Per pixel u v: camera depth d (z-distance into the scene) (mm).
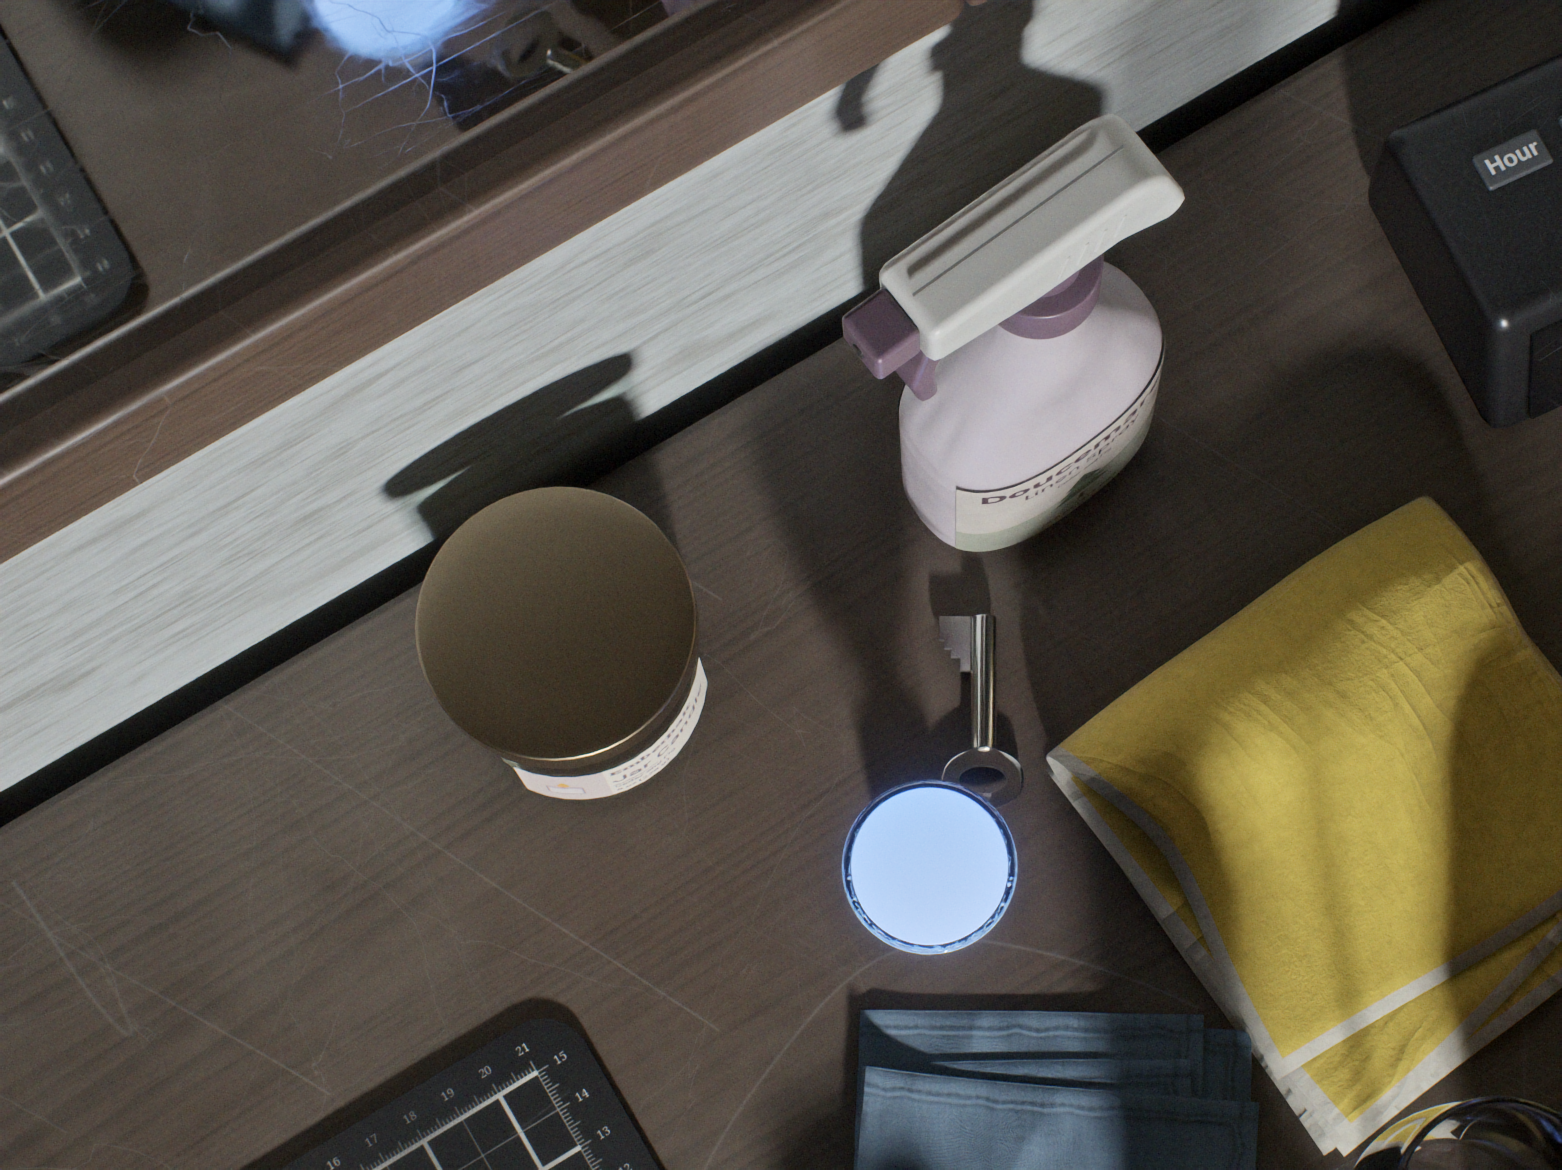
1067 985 1049
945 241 874
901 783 1065
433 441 1009
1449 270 1051
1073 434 1003
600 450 1105
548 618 991
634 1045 1045
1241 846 1050
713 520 1086
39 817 1062
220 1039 1045
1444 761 1043
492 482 1072
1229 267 1108
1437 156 1050
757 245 1016
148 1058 1043
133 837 1061
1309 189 1115
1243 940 1046
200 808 1063
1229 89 1141
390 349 925
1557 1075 1043
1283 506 1088
